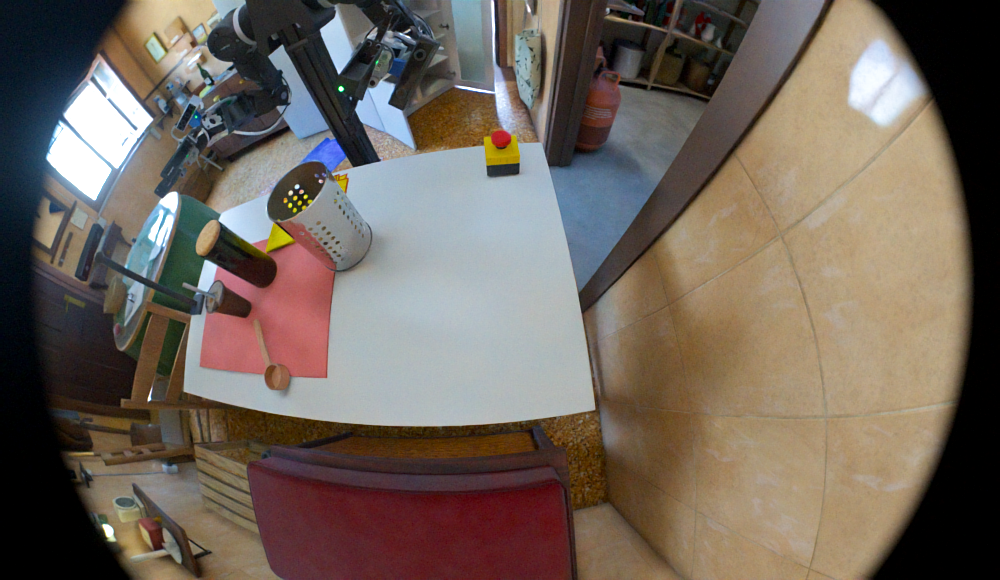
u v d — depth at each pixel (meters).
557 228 0.482
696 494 0.378
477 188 0.519
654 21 1.425
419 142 1.627
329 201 0.330
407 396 0.385
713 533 0.288
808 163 0.161
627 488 0.727
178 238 0.667
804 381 0.191
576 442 1.000
